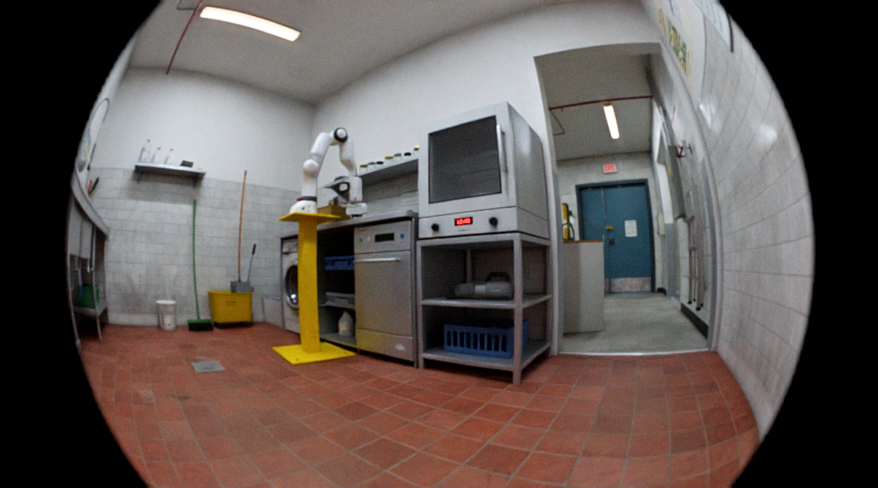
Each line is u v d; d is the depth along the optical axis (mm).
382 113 2864
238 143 2792
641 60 2331
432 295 1899
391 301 1834
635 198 5223
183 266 2270
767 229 554
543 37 1931
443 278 2003
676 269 4081
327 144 2057
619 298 4606
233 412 901
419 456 804
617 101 3392
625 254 5334
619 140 4692
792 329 240
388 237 1862
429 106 2534
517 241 1436
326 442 840
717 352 1169
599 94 3313
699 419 630
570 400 1142
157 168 1849
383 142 2825
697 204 1663
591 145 5099
